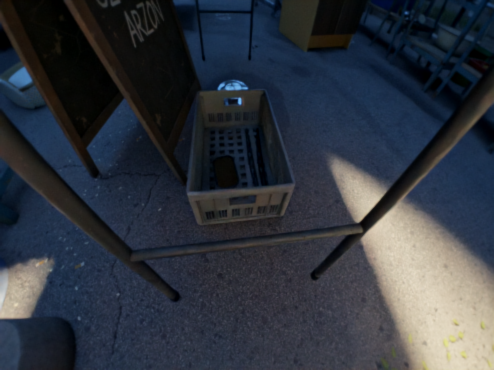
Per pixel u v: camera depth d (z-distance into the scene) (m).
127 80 0.407
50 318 0.394
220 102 0.774
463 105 0.151
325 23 1.379
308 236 0.291
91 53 0.545
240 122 0.864
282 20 1.716
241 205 0.533
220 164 0.669
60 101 0.463
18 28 0.319
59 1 0.399
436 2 2.839
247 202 0.521
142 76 0.468
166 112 0.576
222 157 0.690
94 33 0.323
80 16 0.295
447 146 0.171
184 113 0.688
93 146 0.770
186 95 0.724
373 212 0.275
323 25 1.385
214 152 0.777
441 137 0.173
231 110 0.810
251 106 0.808
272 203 0.549
